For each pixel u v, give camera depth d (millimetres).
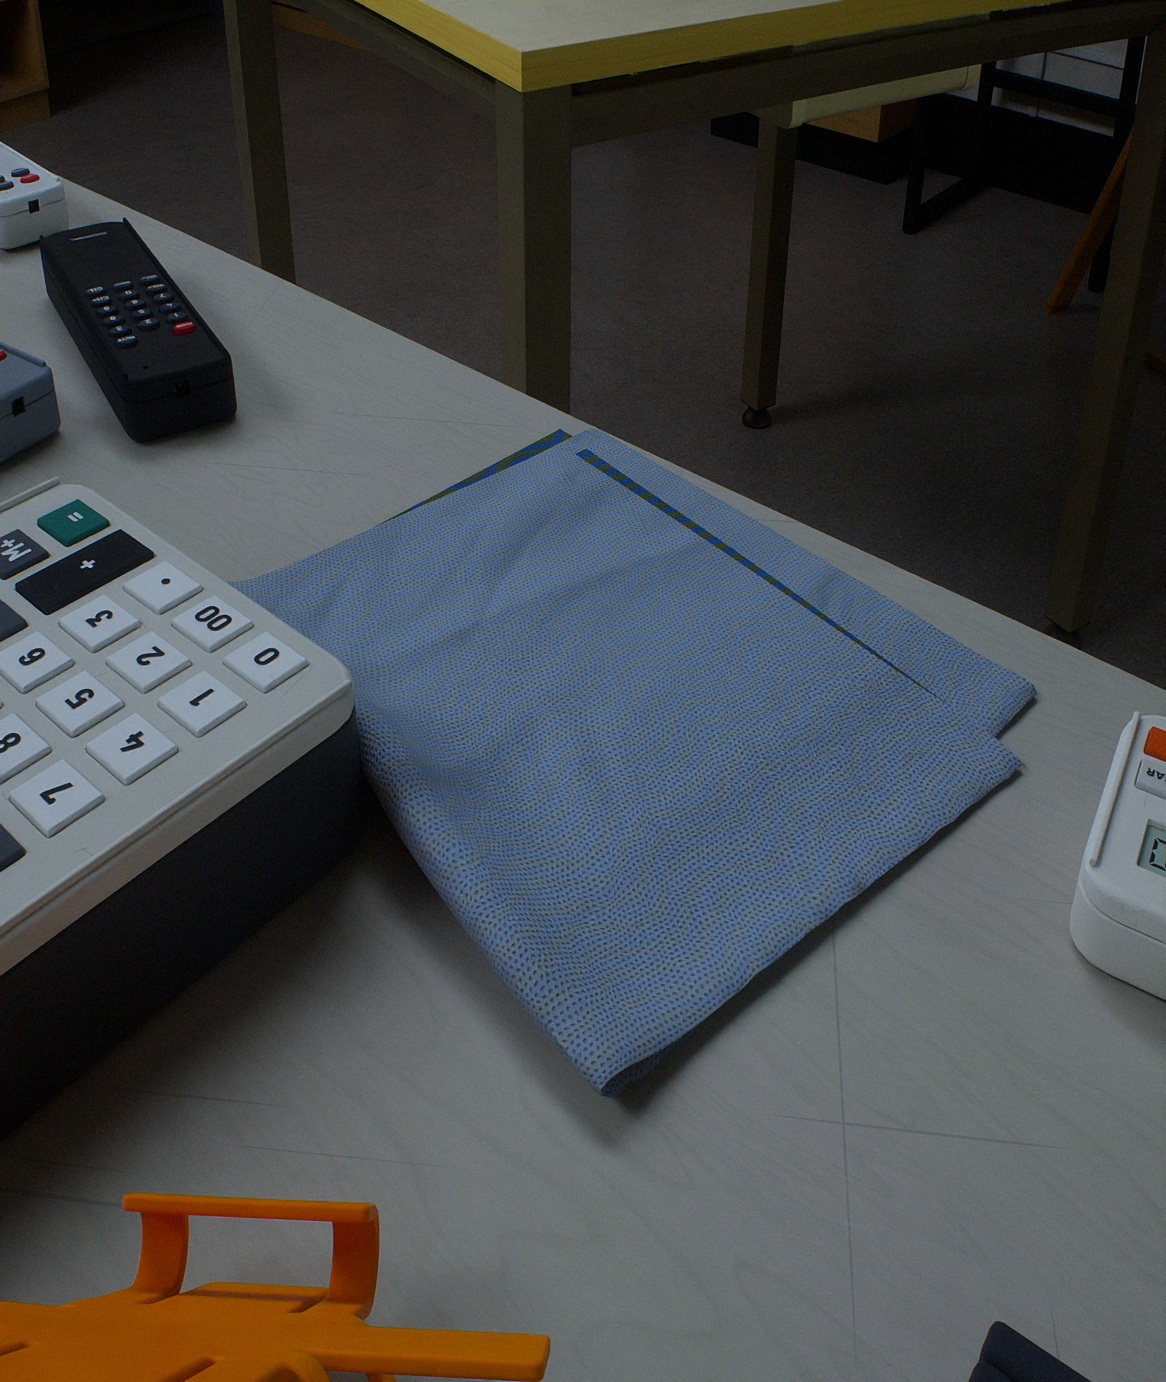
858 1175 288
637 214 3277
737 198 3378
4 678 339
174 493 505
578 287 2916
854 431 2416
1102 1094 305
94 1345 184
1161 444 2395
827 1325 263
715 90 1198
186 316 567
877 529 2155
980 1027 319
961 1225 279
